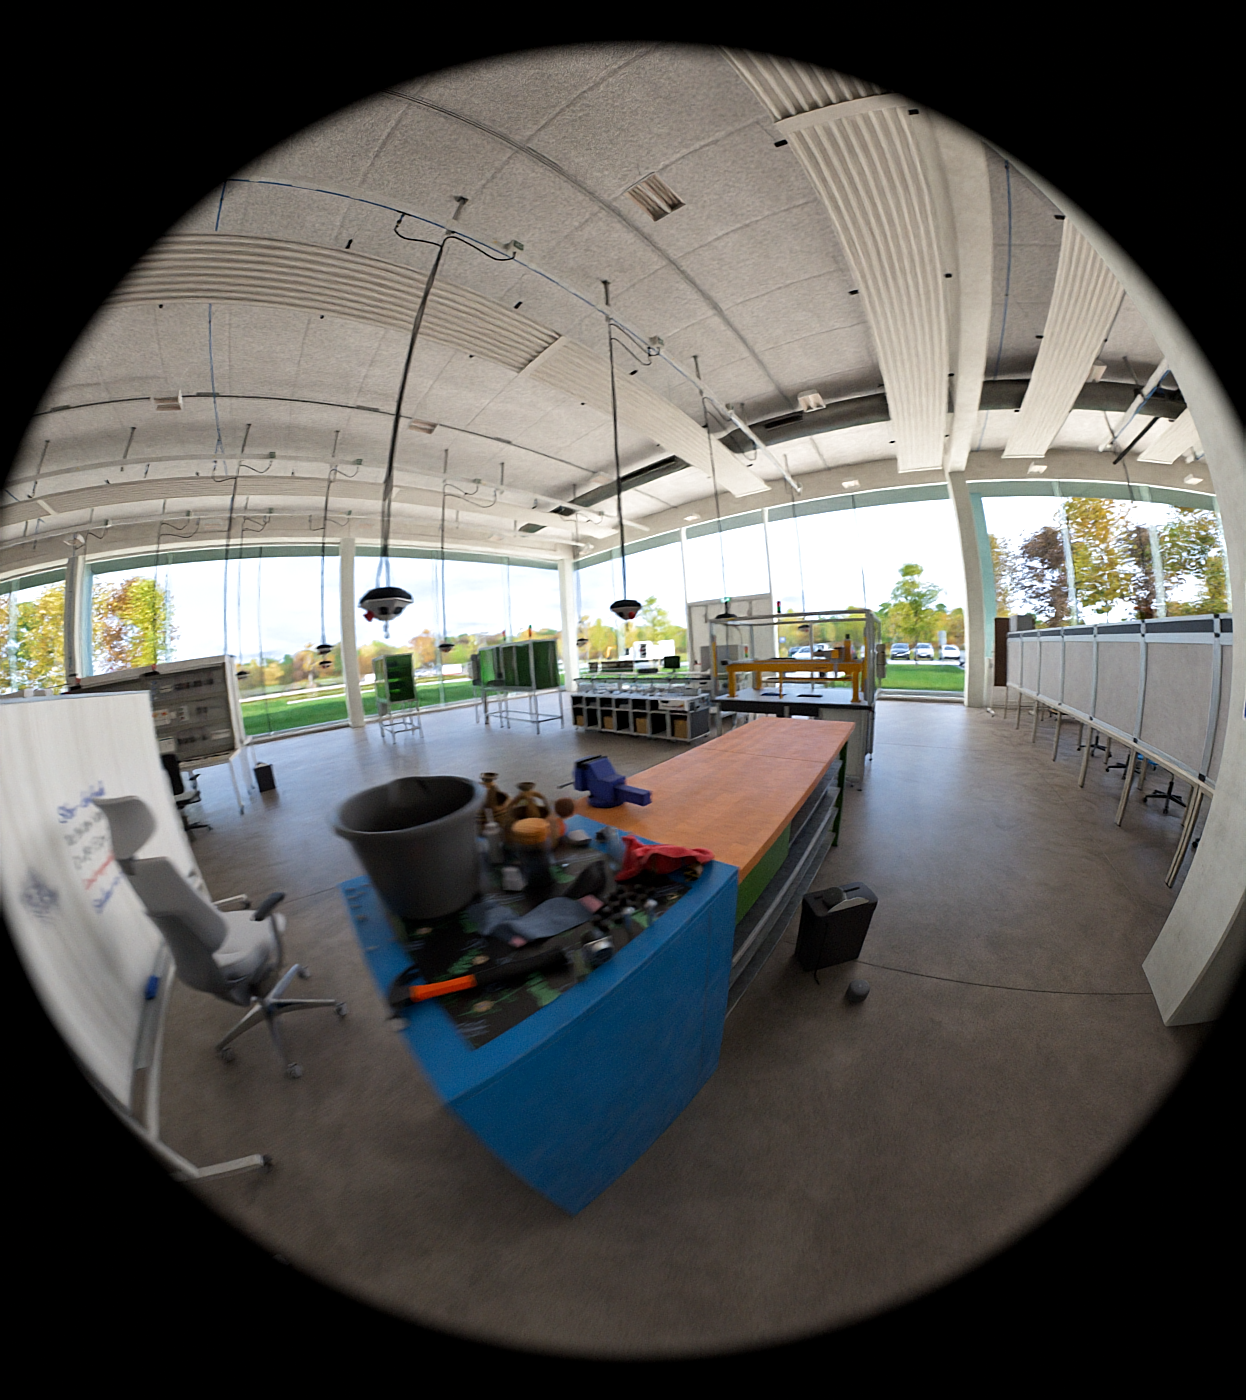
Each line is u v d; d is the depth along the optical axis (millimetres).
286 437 4197
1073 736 3561
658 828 1150
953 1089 539
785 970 1401
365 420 4762
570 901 714
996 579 24578
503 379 4750
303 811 3261
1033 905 1201
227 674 3195
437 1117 665
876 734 5431
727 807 1266
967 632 6662
